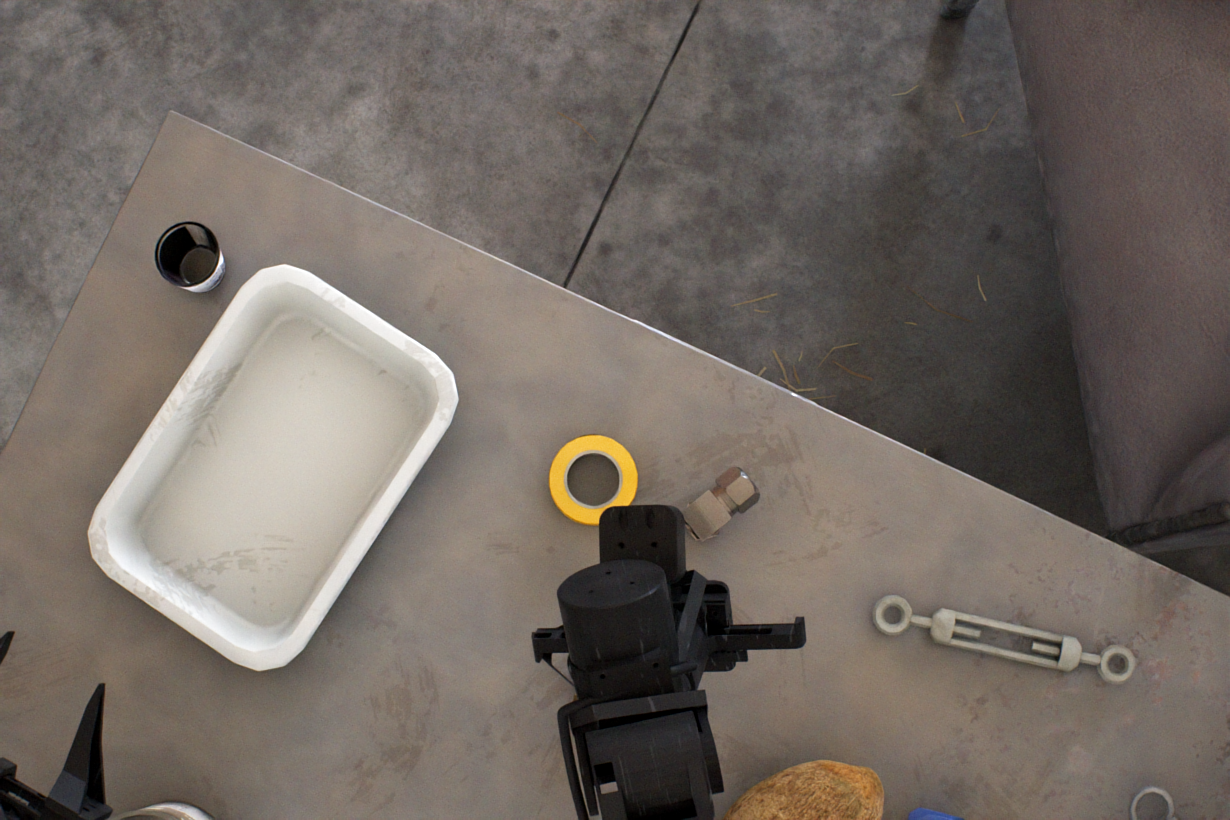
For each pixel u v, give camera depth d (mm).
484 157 2364
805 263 2348
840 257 2349
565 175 2361
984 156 2364
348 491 1469
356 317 1437
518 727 1450
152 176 1502
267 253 1494
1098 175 1913
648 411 1479
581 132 2368
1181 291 1864
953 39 2383
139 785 1444
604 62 2378
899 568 1464
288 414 1477
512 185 2359
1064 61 1935
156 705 1452
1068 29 1929
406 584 1463
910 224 2354
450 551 1466
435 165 2363
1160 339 1871
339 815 1442
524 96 2373
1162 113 1882
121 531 1441
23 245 2351
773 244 2351
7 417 2325
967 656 1456
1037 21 1961
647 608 1117
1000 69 2378
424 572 1464
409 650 1457
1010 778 1445
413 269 1492
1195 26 1887
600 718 1110
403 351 1435
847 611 1460
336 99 2373
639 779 1070
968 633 1446
